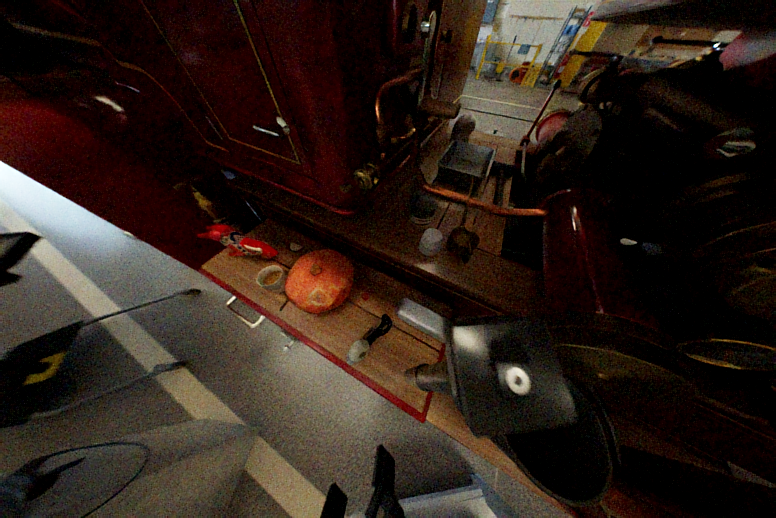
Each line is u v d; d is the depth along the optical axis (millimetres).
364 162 400
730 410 339
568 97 5825
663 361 225
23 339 1074
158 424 885
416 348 432
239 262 554
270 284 449
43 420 874
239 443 769
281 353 1093
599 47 6679
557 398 80
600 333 261
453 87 800
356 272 552
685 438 508
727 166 339
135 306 1150
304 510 752
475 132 1129
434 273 480
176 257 645
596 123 476
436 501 700
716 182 234
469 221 614
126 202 501
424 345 437
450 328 91
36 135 378
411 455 862
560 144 623
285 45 234
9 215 1657
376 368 403
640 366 234
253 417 916
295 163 398
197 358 1057
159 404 929
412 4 278
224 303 1260
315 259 458
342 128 318
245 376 1016
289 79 263
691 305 662
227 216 664
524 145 976
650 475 336
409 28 291
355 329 451
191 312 1213
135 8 299
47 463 454
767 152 148
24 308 1179
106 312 1188
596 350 253
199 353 1073
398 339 442
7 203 1749
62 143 399
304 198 471
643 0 366
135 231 536
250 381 1004
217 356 1068
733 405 335
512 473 513
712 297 443
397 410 959
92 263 1400
